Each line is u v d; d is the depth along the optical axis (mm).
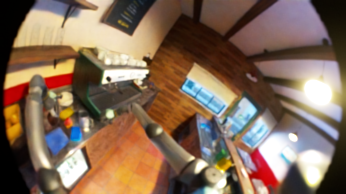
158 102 2323
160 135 416
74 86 534
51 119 237
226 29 1272
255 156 2072
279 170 954
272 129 1926
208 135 1485
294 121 1199
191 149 1311
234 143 2315
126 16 644
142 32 1104
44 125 203
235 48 1602
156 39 1591
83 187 442
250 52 1355
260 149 2050
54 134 234
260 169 1570
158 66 2054
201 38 1695
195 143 1329
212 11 1016
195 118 2071
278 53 659
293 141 989
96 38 558
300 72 473
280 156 1178
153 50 1810
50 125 246
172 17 1420
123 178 899
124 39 910
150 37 1373
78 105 544
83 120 431
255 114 1952
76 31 329
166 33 1745
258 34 784
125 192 736
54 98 196
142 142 1681
